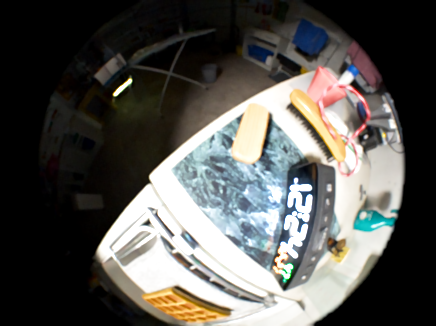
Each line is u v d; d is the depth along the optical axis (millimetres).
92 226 825
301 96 131
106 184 1030
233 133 163
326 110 184
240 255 126
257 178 148
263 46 1207
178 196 146
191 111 1214
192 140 163
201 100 1250
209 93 1277
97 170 1079
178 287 95
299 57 897
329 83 99
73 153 534
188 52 1715
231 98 1251
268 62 1263
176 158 158
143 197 145
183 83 1352
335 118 145
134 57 359
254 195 144
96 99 1050
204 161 154
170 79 1405
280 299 81
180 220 139
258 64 1487
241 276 115
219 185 147
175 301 69
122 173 1065
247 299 95
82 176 907
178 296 74
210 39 1754
